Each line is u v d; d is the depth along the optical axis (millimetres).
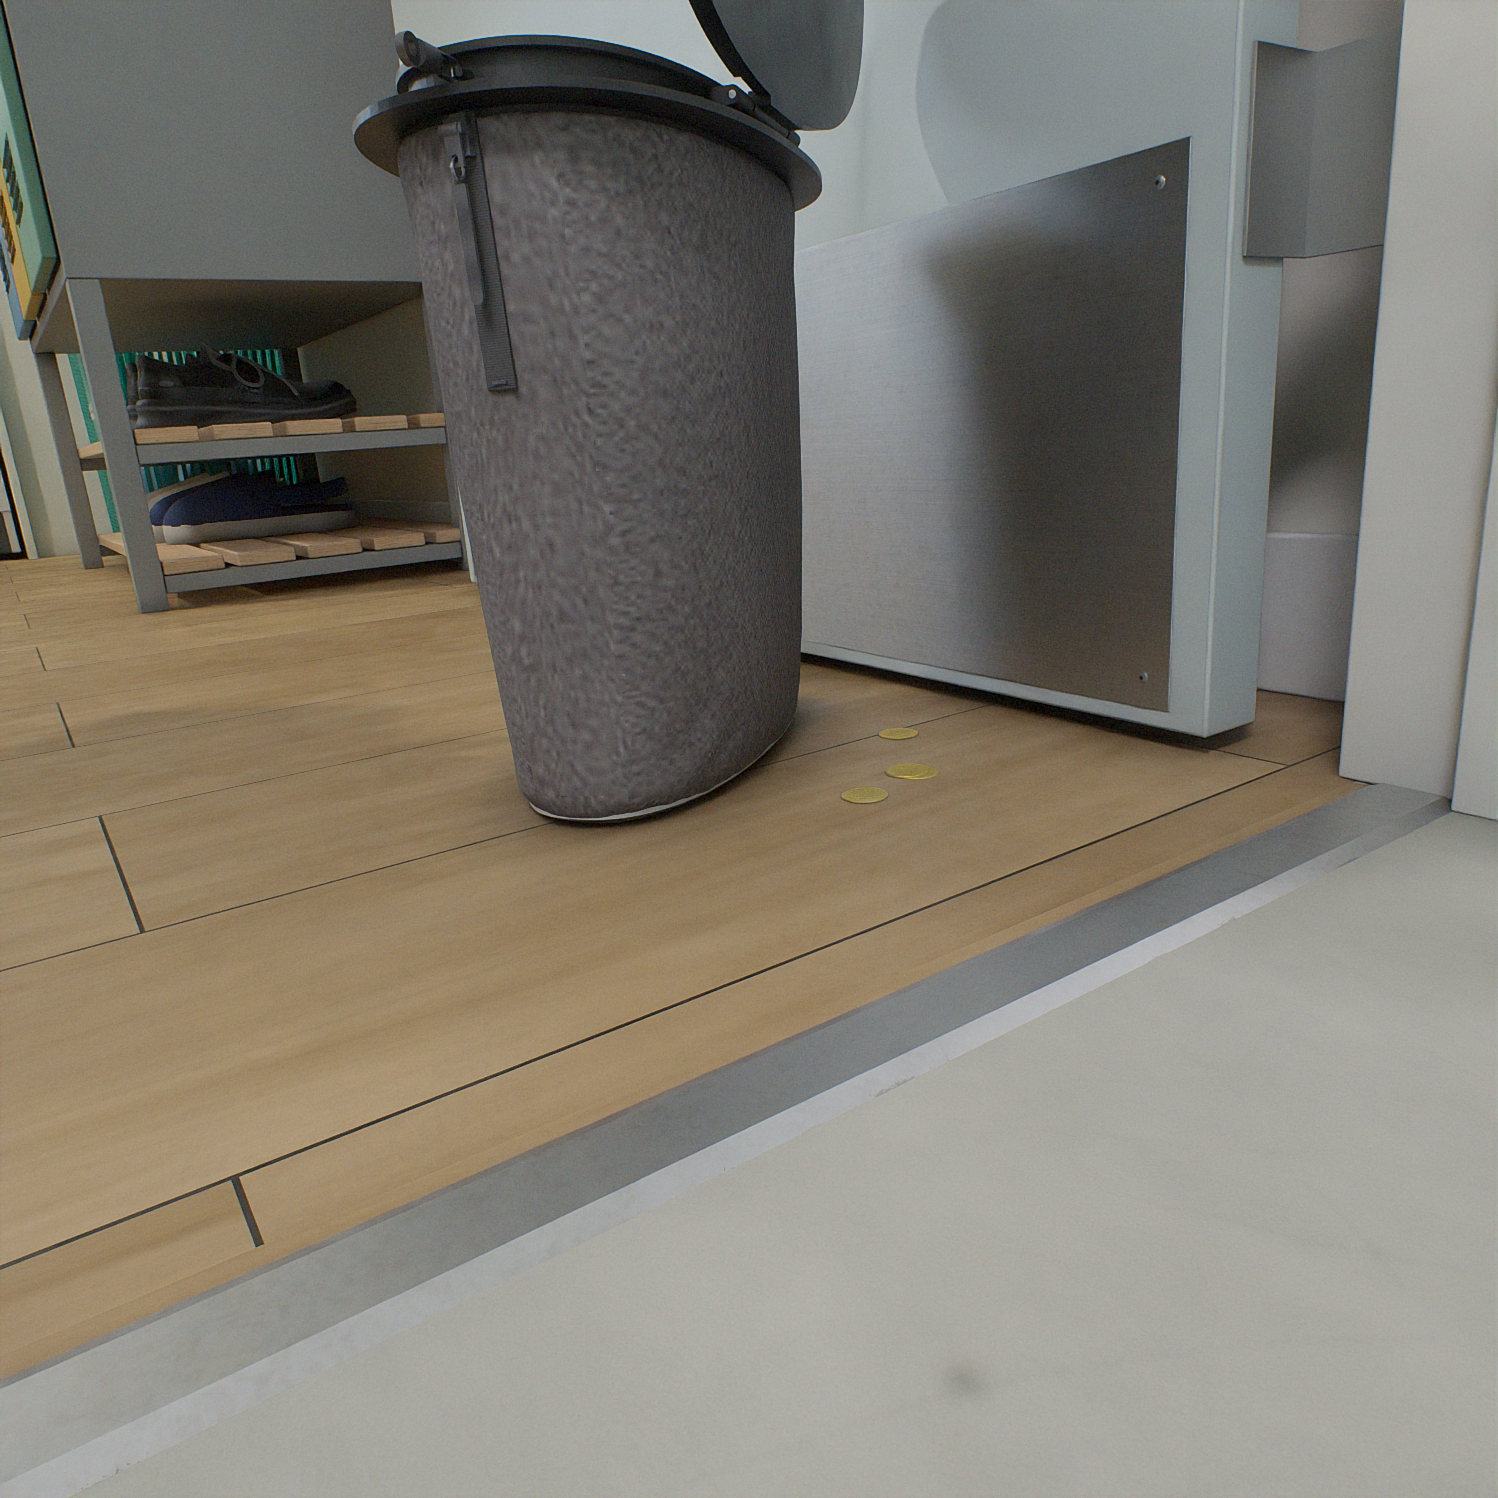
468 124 382
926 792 502
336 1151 272
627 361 421
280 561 1421
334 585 1495
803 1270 224
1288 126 461
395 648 974
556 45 384
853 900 394
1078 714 611
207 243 1304
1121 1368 196
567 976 353
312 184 1354
